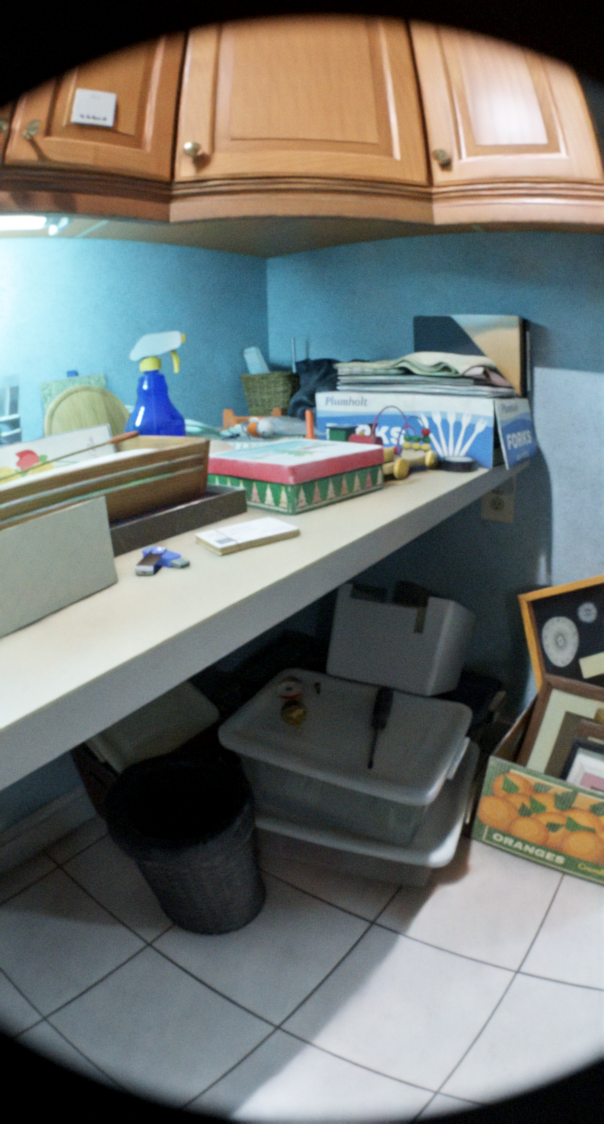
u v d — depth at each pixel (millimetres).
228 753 1132
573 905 803
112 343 950
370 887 929
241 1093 448
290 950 778
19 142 371
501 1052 502
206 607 370
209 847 687
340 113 589
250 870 808
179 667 342
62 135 421
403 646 1024
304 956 764
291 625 1653
